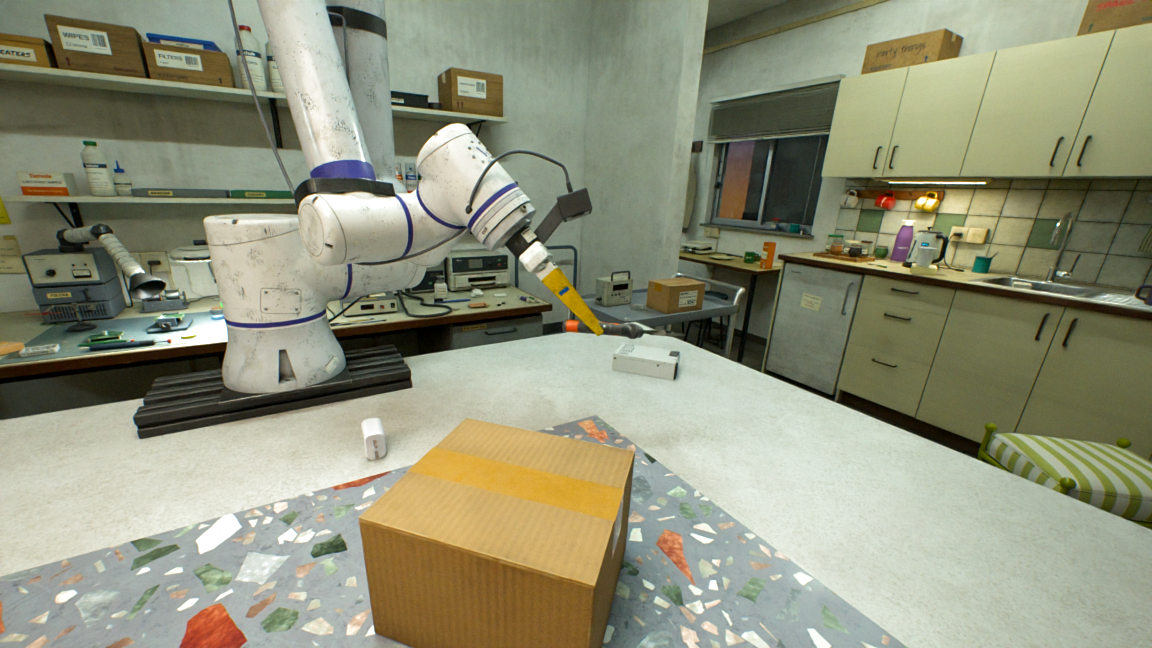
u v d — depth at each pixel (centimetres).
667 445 72.9
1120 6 195.8
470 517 37.1
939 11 269.0
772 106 359.6
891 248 306.9
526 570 32.6
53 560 47.9
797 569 49.4
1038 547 53.9
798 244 364.0
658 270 236.6
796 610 44.5
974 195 266.2
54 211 173.3
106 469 62.8
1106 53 197.8
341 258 62.2
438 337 214.2
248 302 73.1
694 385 95.7
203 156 190.3
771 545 52.9
